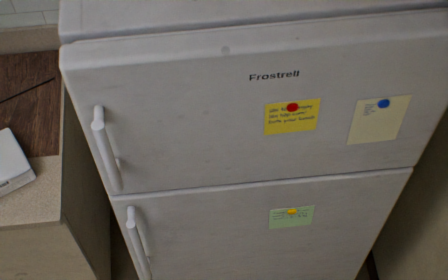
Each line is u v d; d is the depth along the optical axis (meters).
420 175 1.807
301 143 1.193
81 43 0.953
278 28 0.956
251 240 1.597
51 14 1.790
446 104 1.123
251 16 0.966
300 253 1.713
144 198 1.332
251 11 0.970
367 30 0.948
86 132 1.092
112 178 1.122
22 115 1.777
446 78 1.051
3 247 1.779
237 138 1.155
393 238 2.119
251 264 1.752
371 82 1.040
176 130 1.111
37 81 1.839
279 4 0.976
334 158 1.258
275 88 1.029
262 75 0.995
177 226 1.476
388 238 2.176
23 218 1.611
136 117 1.064
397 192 1.428
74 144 1.901
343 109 1.104
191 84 0.998
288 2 0.978
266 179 1.310
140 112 1.052
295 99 1.063
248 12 0.969
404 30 0.947
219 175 1.274
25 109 1.787
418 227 1.866
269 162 1.247
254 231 1.547
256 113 1.089
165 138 1.131
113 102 1.020
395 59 0.992
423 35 0.949
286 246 1.657
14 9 1.759
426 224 1.797
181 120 1.085
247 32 0.953
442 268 1.709
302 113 1.100
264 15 0.966
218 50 0.939
